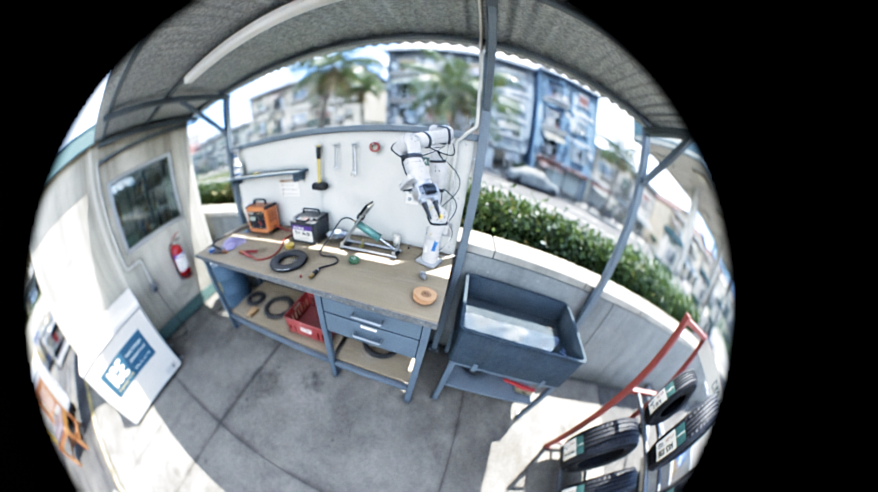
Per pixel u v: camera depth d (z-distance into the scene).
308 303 1.944
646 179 0.397
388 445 1.300
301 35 0.481
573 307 1.220
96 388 0.563
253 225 1.569
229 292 2.090
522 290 1.296
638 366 1.106
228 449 1.130
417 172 0.658
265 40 0.434
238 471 1.026
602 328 1.172
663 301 0.931
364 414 1.470
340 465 1.180
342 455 1.234
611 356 1.244
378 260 1.281
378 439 1.332
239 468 1.045
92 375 0.543
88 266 0.656
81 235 0.487
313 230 1.347
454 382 1.418
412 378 1.323
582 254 1.425
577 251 1.460
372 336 1.209
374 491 1.056
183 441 1.058
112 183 0.669
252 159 1.383
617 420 0.622
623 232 0.714
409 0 0.231
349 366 1.549
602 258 1.341
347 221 1.496
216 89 0.825
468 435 1.331
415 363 1.214
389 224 1.401
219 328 1.990
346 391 1.603
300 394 1.556
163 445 0.957
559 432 1.220
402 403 1.541
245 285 2.233
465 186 1.072
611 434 0.592
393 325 1.093
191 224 1.814
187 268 1.810
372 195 1.310
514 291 1.327
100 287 0.846
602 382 1.437
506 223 1.493
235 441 1.191
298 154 1.264
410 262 1.276
